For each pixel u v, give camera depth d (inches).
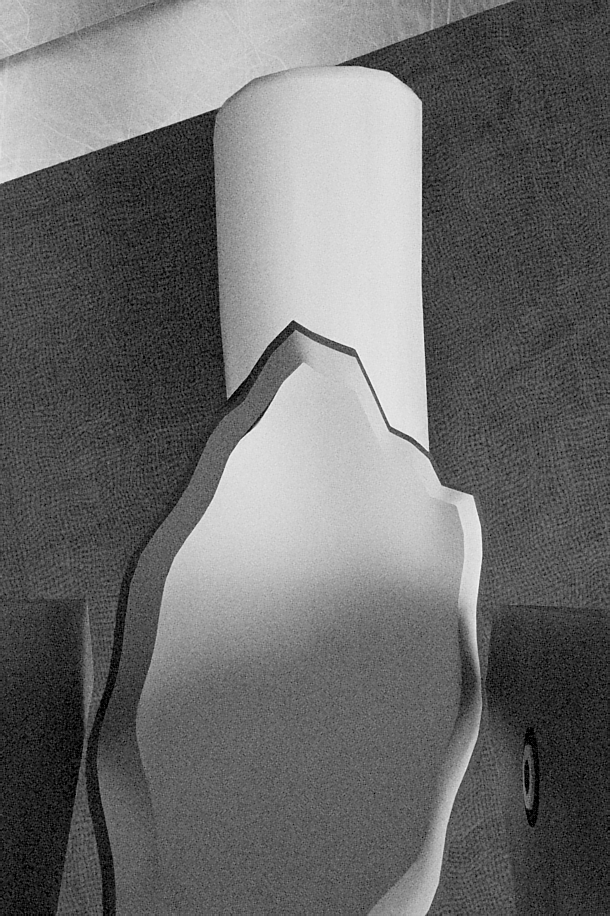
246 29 13.46
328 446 6.62
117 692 6.45
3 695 4.60
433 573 6.62
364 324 11.17
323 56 13.41
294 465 6.63
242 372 11.34
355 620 6.67
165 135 13.30
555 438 12.82
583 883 4.46
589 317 12.96
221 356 12.99
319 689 6.58
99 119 13.37
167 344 13.02
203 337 13.02
